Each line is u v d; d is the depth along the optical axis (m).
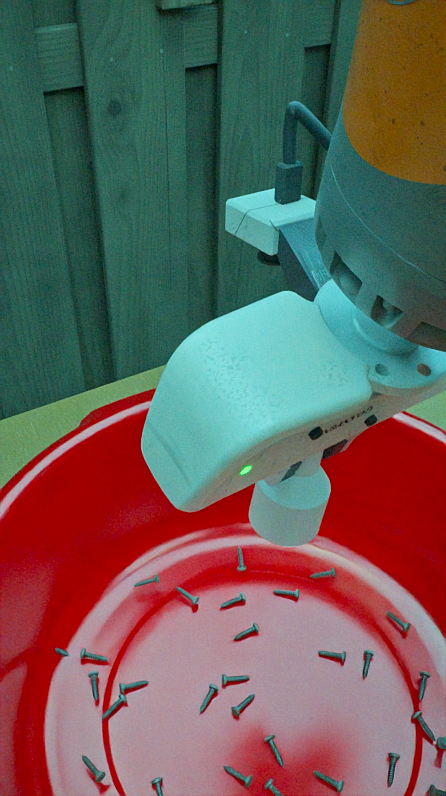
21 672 0.472
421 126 0.181
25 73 0.844
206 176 1.109
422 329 0.236
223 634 0.537
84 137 0.967
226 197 1.110
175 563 0.586
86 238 1.061
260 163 1.106
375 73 0.190
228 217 0.335
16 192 0.925
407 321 0.230
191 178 1.097
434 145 0.181
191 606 0.555
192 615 0.549
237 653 0.526
